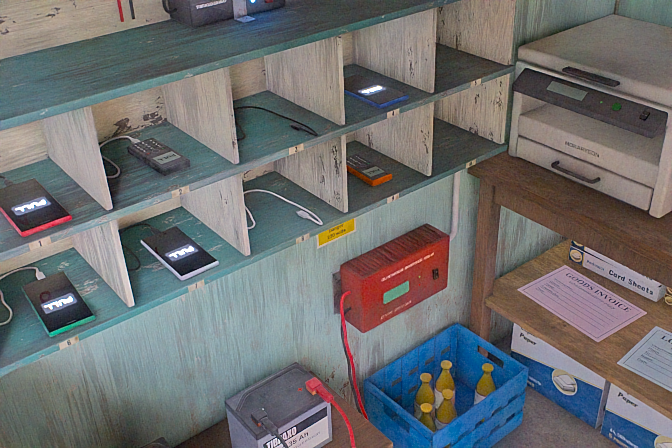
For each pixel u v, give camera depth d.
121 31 1.251
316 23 1.248
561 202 1.818
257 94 1.471
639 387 1.877
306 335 1.884
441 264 1.960
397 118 1.548
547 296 2.202
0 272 1.294
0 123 0.950
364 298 1.817
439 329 2.253
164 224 1.415
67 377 1.484
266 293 1.737
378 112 1.374
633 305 2.151
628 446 2.094
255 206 1.459
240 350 1.758
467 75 1.515
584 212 1.775
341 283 1.865
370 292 1.821
